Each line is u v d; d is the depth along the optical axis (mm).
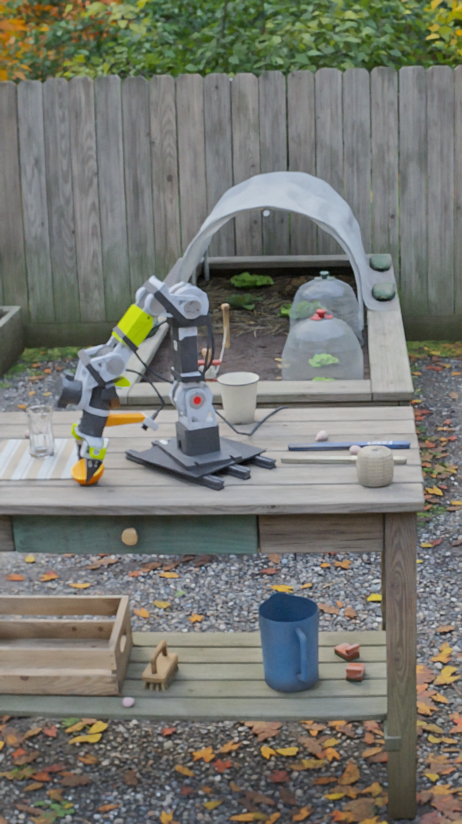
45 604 2950
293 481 2539
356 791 2806
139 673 2849
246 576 3965
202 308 2512
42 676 2708
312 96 6337
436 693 3258
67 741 2996
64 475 2553
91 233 6498
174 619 3670
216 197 6471
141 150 6383
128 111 6322
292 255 6574
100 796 2762
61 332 6646
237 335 5272
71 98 6288
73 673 2820
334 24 8075
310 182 6176
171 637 3027
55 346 6667
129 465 2627
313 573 3992
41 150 6359
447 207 6528
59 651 2692
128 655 2900
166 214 6484
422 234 6564
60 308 6608
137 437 2805
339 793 2796
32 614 2956
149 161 6402
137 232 6507
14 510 2416
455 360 6367
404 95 6351
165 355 4979
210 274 6475
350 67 7389
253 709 2704
